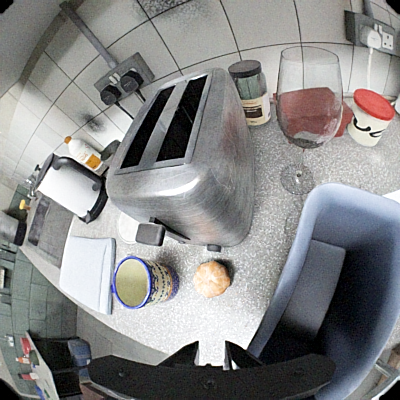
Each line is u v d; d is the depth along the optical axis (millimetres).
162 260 316
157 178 142
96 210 452
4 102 295
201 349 209
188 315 247
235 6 178
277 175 298
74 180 389
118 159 188
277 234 253
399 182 171
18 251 969
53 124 470
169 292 245
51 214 697
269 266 236
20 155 638
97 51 261
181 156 198
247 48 266
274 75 316
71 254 417
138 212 165
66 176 367
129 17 197
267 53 267
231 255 269
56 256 507
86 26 181
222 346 201
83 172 365
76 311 1422
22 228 868
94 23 188
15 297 773
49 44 191
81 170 359
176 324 245
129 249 361
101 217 458
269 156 322
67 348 1064
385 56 125
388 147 202
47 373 392
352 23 103
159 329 250
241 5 174
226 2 172
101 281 333
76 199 402
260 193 297
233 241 238
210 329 222
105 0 141
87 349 1060
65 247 457
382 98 160
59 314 1194
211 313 236
